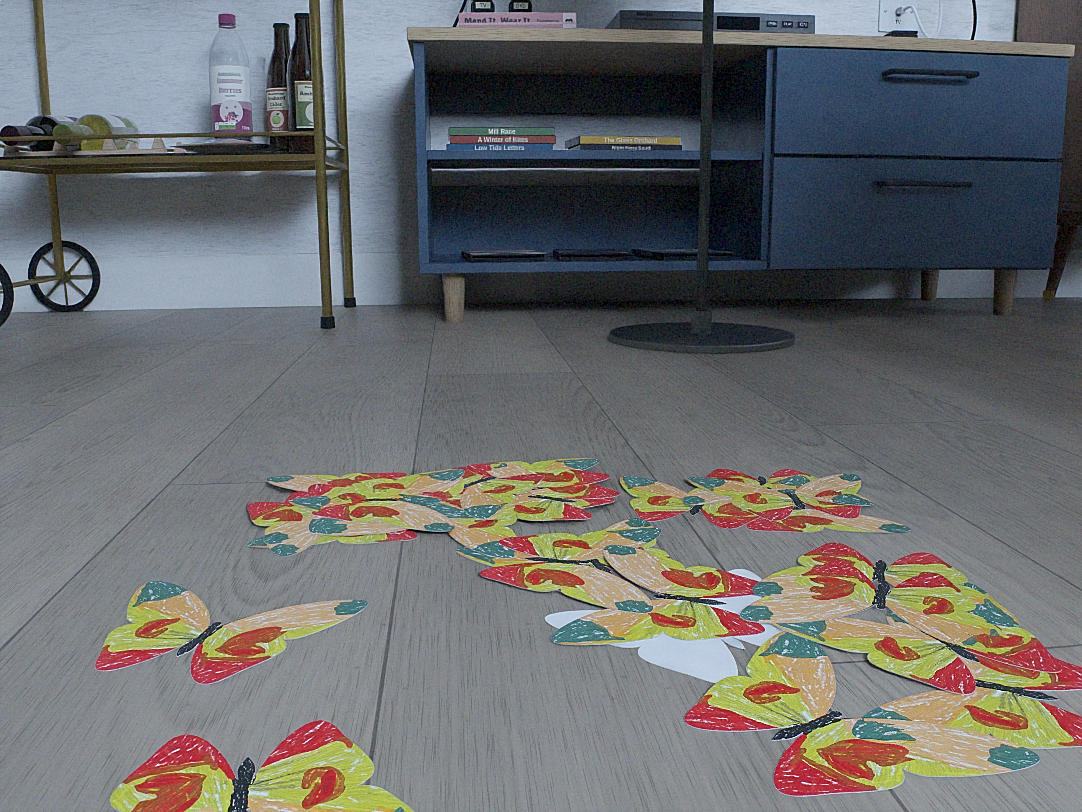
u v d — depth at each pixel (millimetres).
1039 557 519
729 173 1819
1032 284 2112
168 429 847
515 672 396
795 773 320
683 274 2032
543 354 1280
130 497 642
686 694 376
